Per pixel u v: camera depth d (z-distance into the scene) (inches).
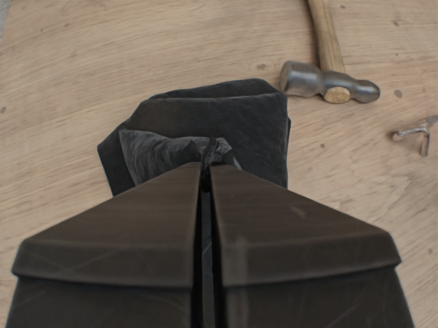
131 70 9.84
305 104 9.59
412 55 10.84
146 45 10.25
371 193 8.60
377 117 9.57
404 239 8.10
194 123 8.09
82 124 9.07
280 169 7.94
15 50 10.24
